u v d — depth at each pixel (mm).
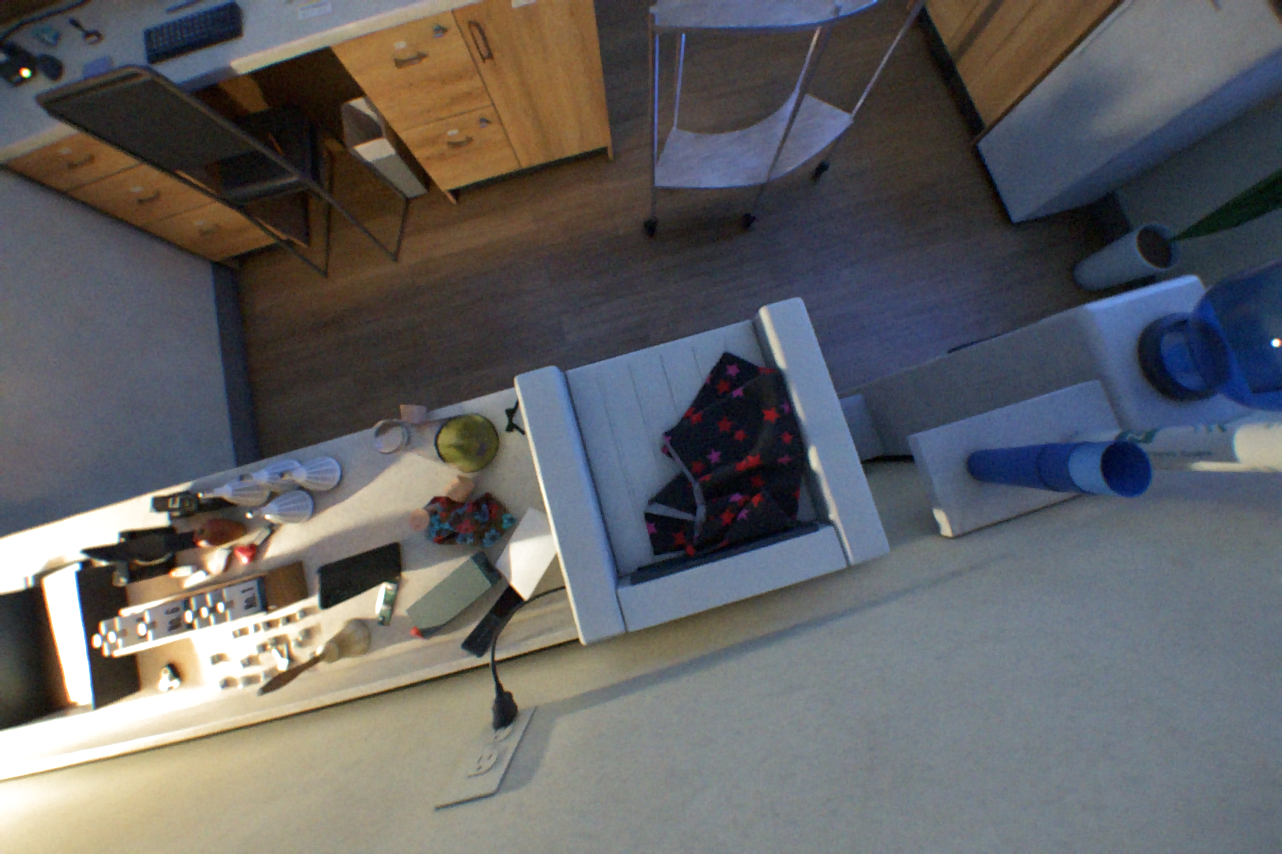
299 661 610
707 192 1681
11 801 460
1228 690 203
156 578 629
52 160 1009
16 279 968
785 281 1625
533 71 1220
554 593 619
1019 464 450
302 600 611
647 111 1737
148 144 955
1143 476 366
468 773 324
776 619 455
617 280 1636
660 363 444
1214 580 290
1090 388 548
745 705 324
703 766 272
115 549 505
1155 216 1447
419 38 1038
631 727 336
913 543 553
